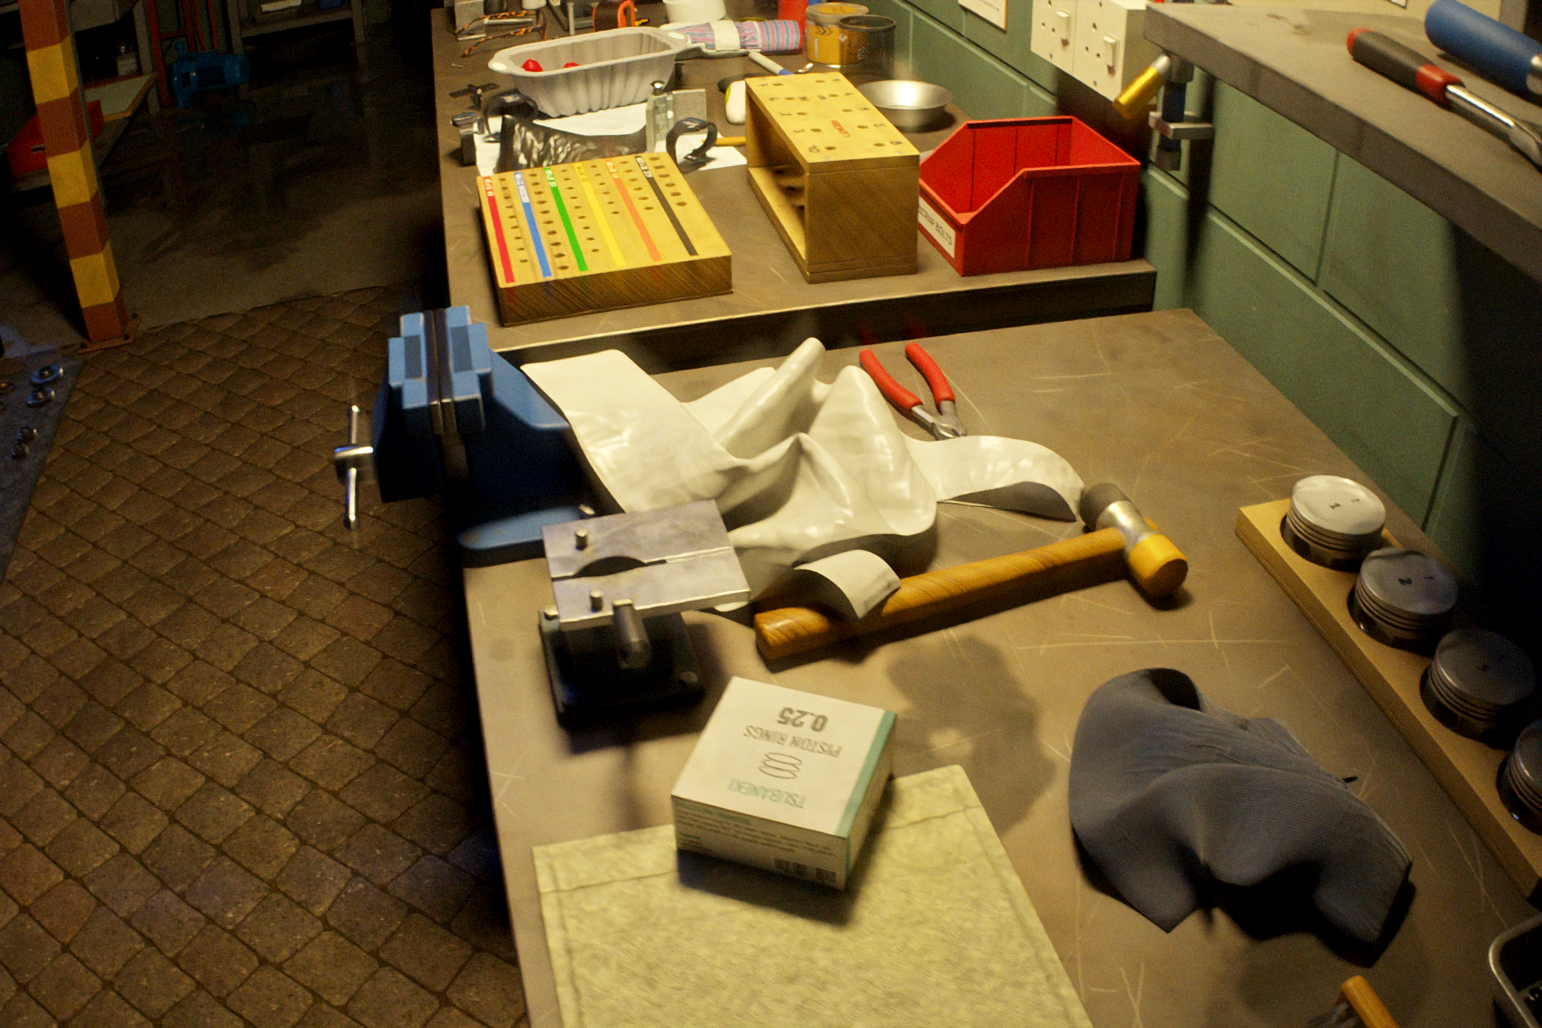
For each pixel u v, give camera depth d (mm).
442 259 3497
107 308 3127
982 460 949
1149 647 810
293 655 2163
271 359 3063
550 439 900
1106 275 1266
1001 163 1356
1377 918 603
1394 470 951
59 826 1807
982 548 899
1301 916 628
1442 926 611
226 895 1722
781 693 716
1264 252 1085
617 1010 596
